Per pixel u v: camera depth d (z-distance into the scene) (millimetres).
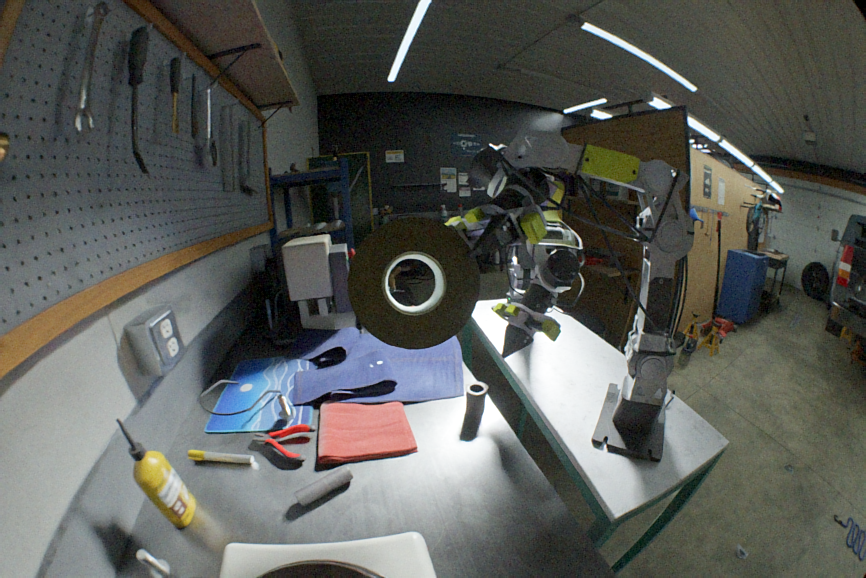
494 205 370
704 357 1892
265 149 1213
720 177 1938
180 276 560
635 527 817
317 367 705
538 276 505
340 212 2154
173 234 505
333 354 725
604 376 548
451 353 736
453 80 3830
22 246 118
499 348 709
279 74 803
